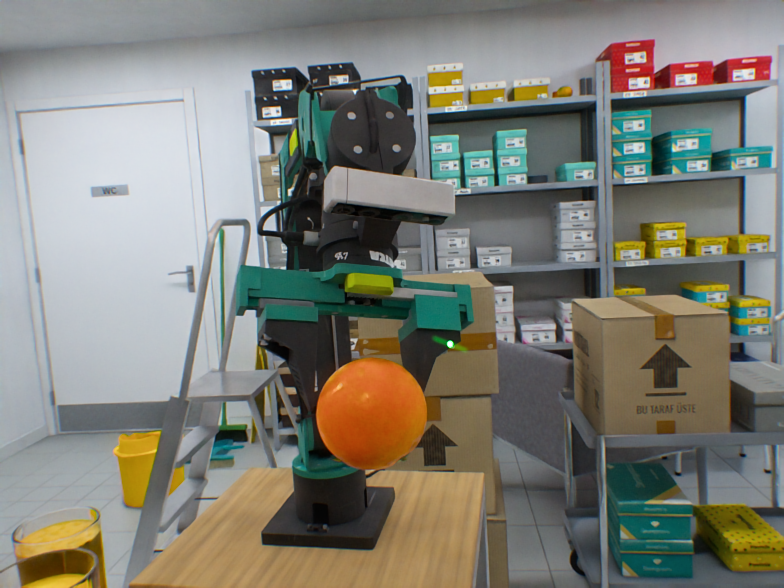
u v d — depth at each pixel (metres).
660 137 3.389
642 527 1.812
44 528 0.551
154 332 4.011
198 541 0.794
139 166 3.895
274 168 3.440
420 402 0.430
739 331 3.322
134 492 2.955
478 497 0.868
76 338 4.062
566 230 3.348
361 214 0.435
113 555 2.537
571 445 2.182
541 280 3.754
